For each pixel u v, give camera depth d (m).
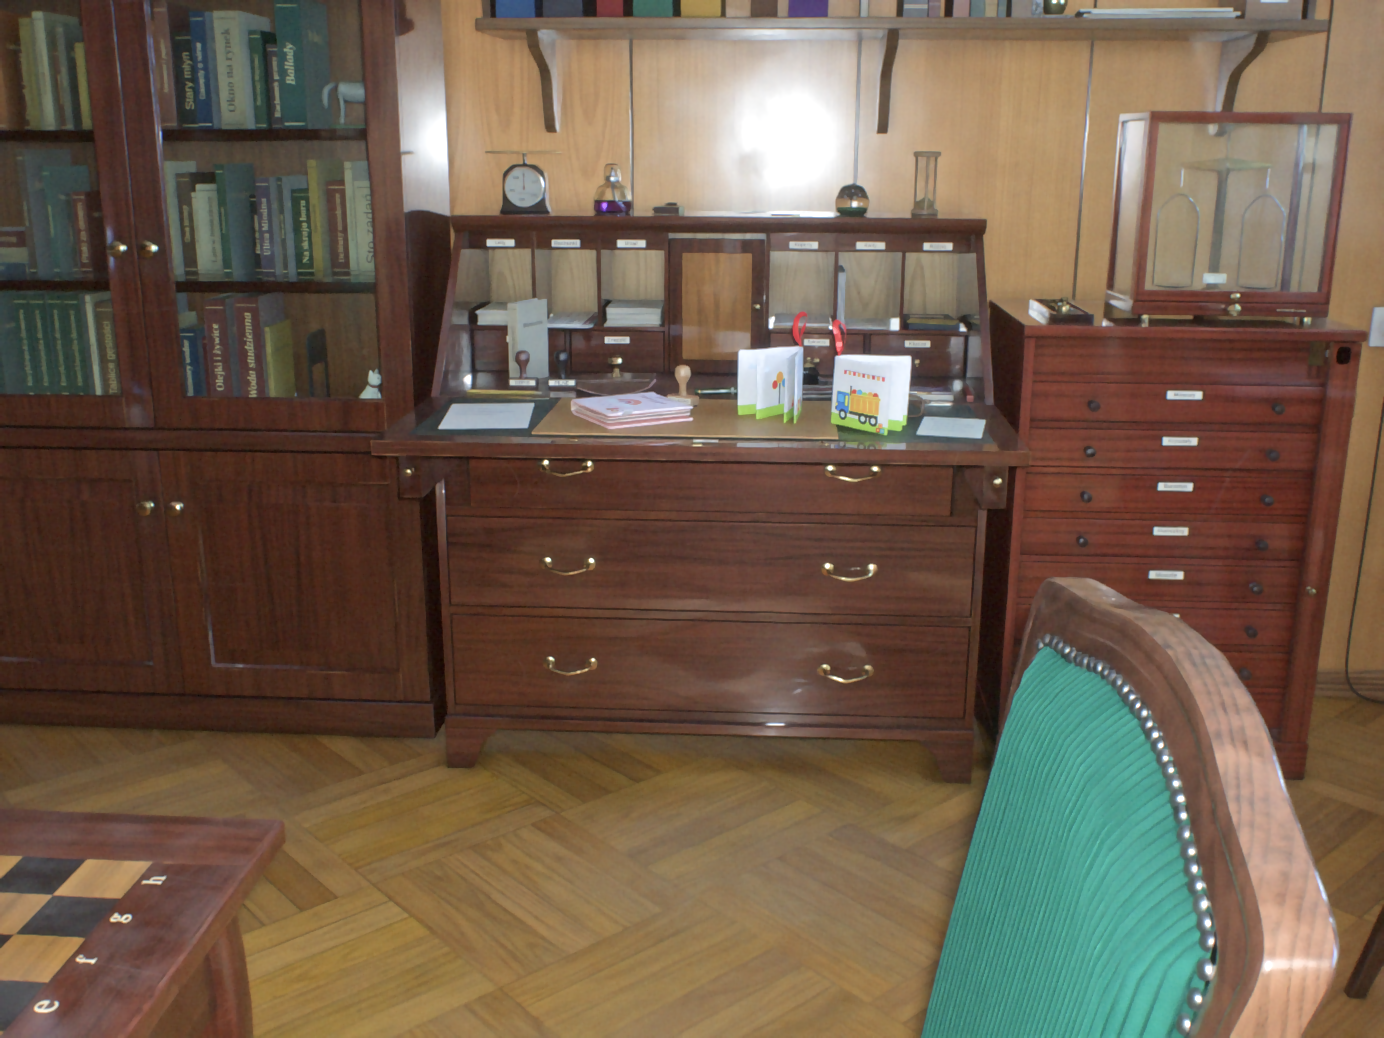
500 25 2.547
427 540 2.766
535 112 2.847
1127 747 0.678
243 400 2.663
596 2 2.731
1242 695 0.632
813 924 2.162
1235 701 0.626
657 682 2.633
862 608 2.565
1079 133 2.790
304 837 2.427
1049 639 0.850
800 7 2.508
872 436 2.177
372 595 2.760
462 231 2.667
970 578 2.536
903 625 2.572
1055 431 2.520
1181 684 0.652
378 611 2.771
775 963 2.058
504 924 2.158
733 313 2.708
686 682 2.629
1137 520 2.557
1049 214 2.838
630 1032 1.895
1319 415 2.481
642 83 2.817
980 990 0.790
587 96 2.832
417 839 2.423
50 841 1.014
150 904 0.931
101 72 2.505
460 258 2.644
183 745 2.796
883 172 2.836
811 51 2.779
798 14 2.511
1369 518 2.972
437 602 2.859
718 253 2.678
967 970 0.823
